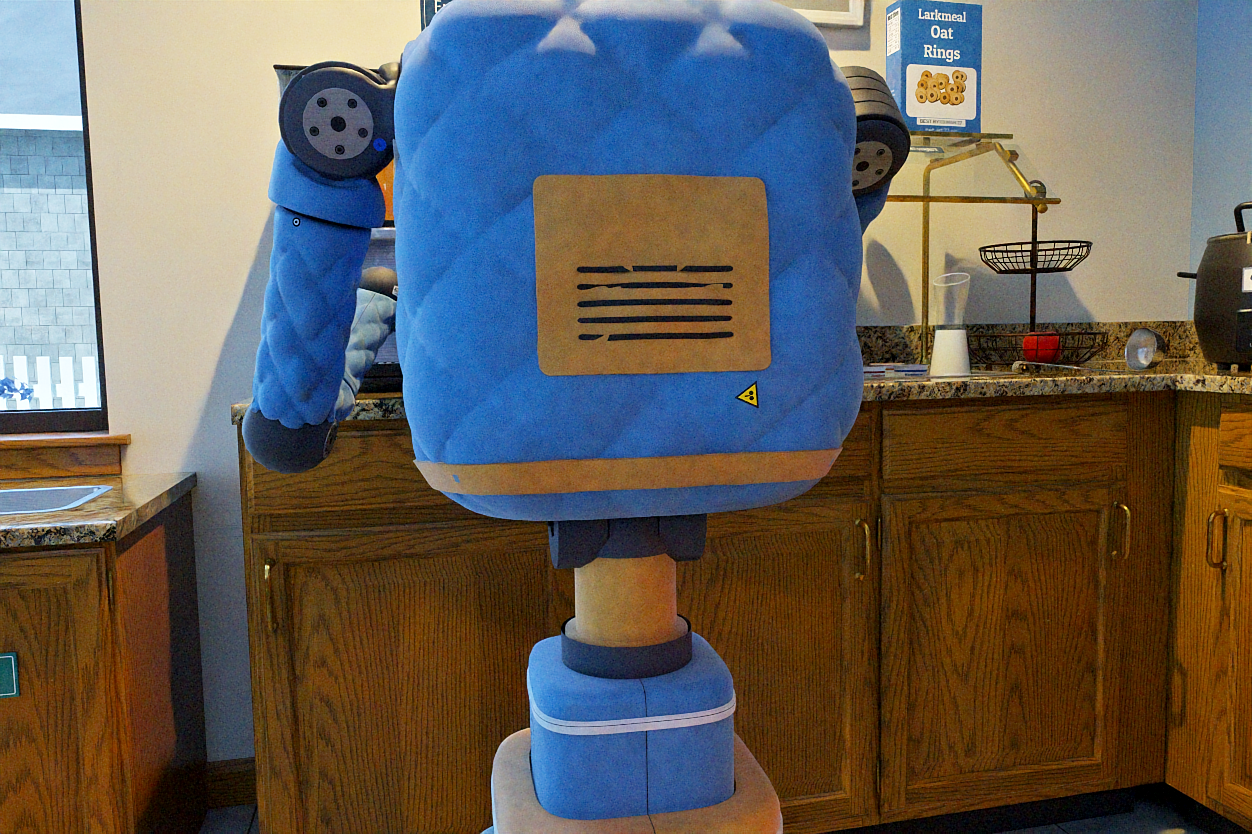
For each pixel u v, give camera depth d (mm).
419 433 747
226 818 1980
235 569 2006
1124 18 2390
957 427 1667
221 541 1995
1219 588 1689
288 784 1451
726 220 733
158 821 1636
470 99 713
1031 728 1754
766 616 1613
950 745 1717
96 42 1866
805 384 761
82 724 1451
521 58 715
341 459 1430
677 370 732
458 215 713
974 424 1674
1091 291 2433
